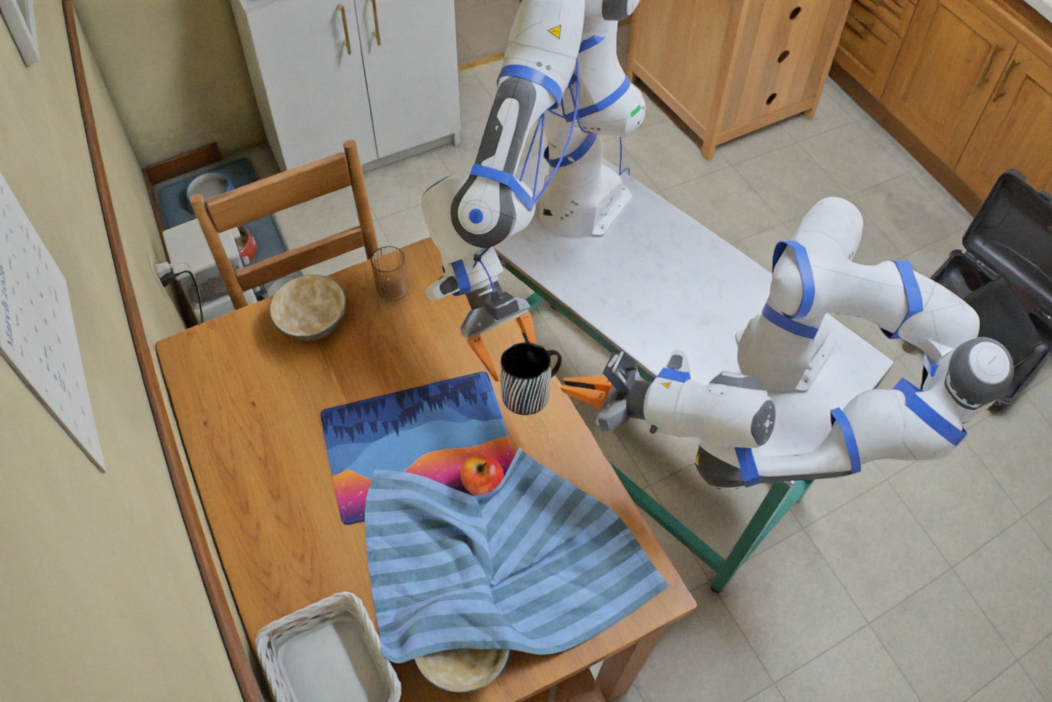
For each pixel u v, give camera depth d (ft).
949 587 6.904
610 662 5.690
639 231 6.201
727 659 6.582
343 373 5.226
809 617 6.777
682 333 5.689
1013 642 6.599
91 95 6.679
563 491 4.800
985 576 6.953
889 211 9.443
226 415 5.037
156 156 9.252
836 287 4.403
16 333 2.383
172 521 3.728
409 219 9.209
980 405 4.041
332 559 4.542
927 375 4.580
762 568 7.029
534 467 4.870
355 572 4.503
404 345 5.353
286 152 8.662
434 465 4.876
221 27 8.439
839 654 6.590
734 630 6.720
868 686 6.430
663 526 6.861
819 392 5.439
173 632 2.889
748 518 7.293
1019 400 8.004
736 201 9.455
